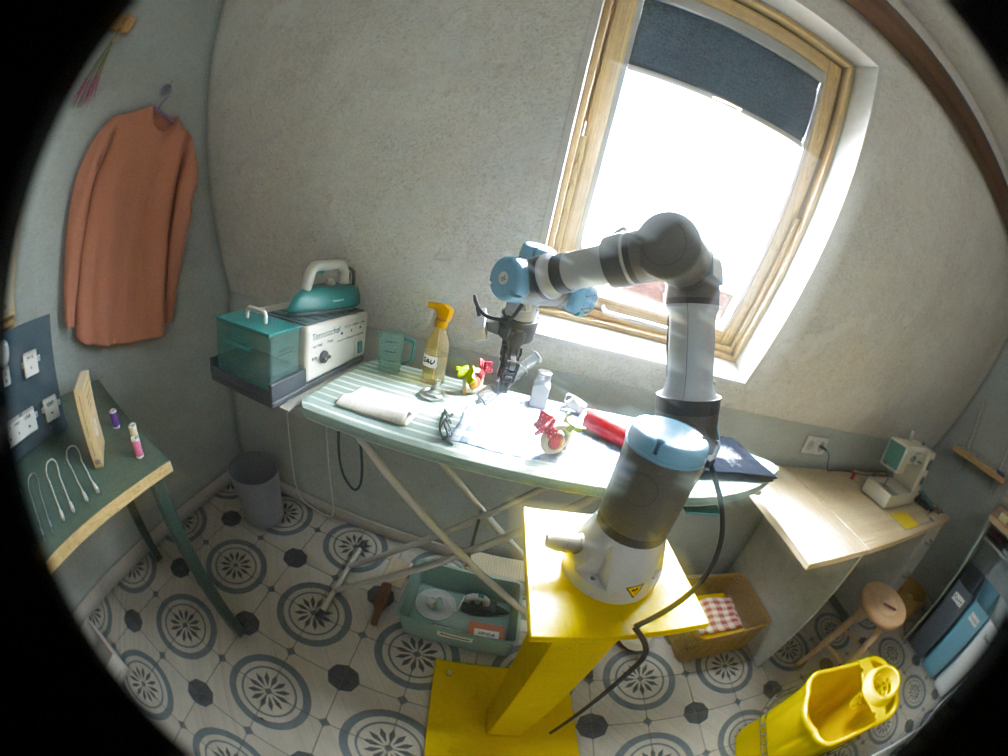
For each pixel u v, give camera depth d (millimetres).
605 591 306
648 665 850
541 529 422
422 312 1009
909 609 611
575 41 520
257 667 422
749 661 797
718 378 1023
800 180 720
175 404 780
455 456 580
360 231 857
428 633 823
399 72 580
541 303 488
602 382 1091
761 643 820
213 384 1017
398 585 1039
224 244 906
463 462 580
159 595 358
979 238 406
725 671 772
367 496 1233
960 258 510
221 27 342
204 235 808
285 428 1178
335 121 654
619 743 509
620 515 314
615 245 354
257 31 415
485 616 1005
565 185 836
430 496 1215
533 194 760
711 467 346
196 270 815
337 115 644
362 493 1230
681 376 402
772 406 1077
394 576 821
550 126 655
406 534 1260
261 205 808
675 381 409
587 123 753
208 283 901
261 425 1184
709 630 916
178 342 780
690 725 545
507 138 681
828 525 716
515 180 743
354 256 909
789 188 749
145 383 609
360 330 885
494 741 493
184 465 814
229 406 1137
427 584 1089
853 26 266
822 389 998
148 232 490
